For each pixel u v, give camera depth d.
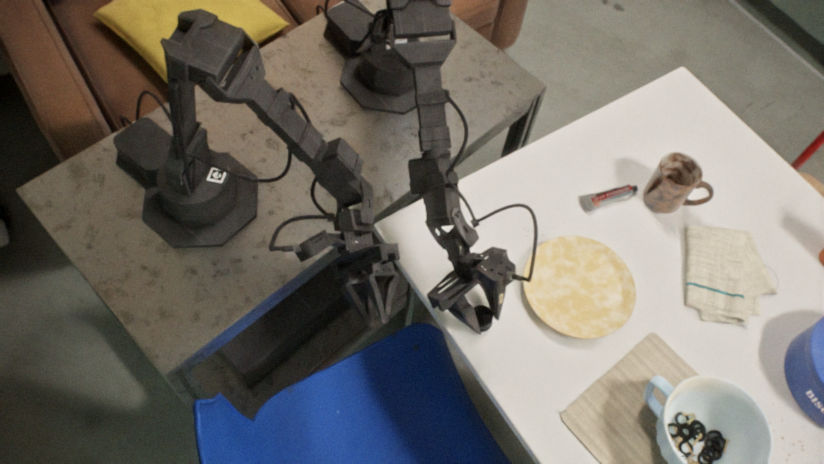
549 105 2.397
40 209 1.247
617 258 1.232
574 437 1.083
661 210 1.300
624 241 1.274
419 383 1.387
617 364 1.146
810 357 1.090
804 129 2.425
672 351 1.165
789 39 2.602
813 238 1.307
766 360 1.173
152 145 1.269
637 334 1.181
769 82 2.530
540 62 2.498
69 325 1.873
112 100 1.738
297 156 1.025
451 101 1.054
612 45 2.569
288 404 1.338
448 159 1.076
